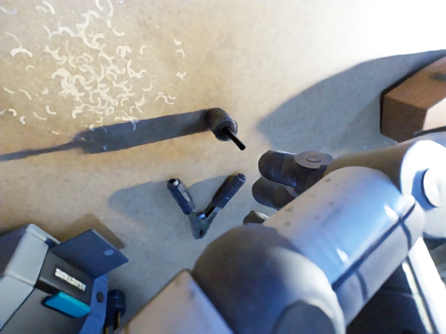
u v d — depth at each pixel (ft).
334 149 1.134
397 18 0.864
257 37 0.710
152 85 0.673
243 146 0.619
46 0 0.508
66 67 0.578
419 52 0.997
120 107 0.672
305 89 0.880
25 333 0.626
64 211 0.781
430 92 0.929
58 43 0.550
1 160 0.636
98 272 0.880
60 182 0.724
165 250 1.070
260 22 0.690
